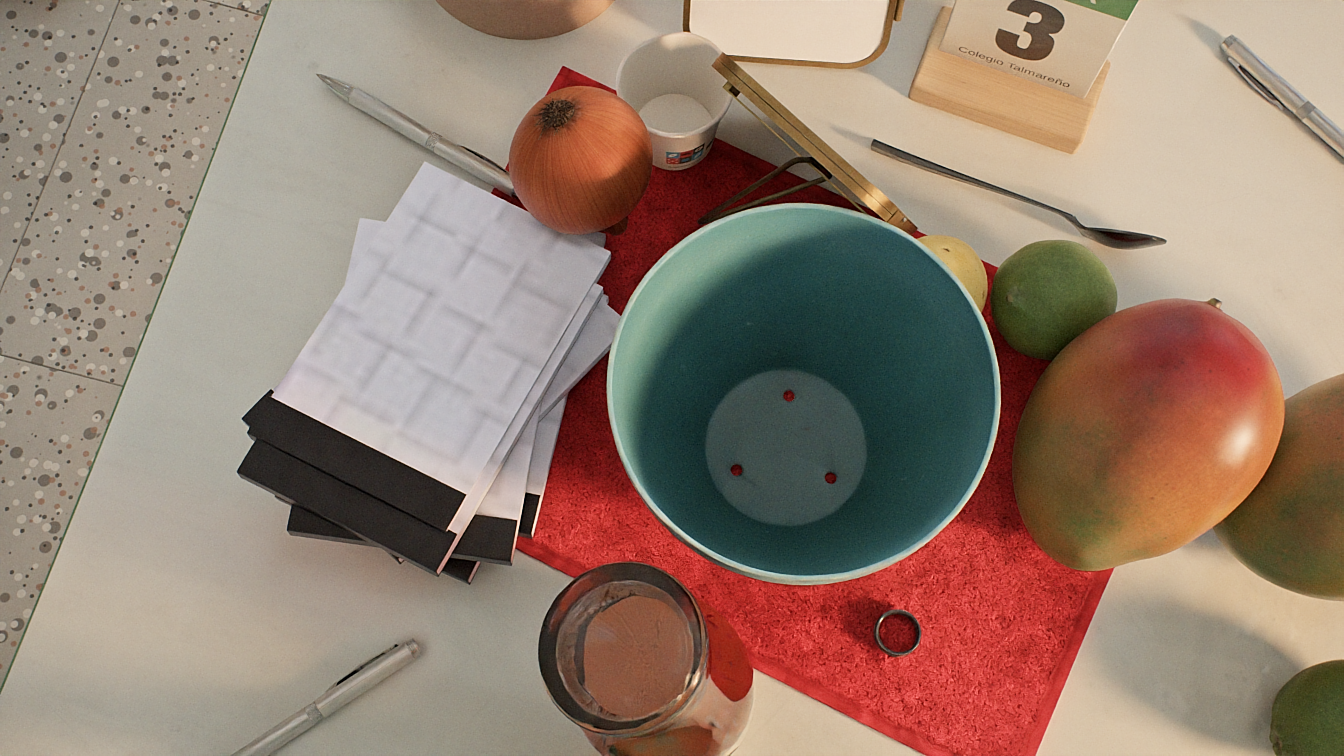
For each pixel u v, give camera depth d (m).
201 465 0.857
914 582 0.841
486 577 0.842
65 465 1.508
